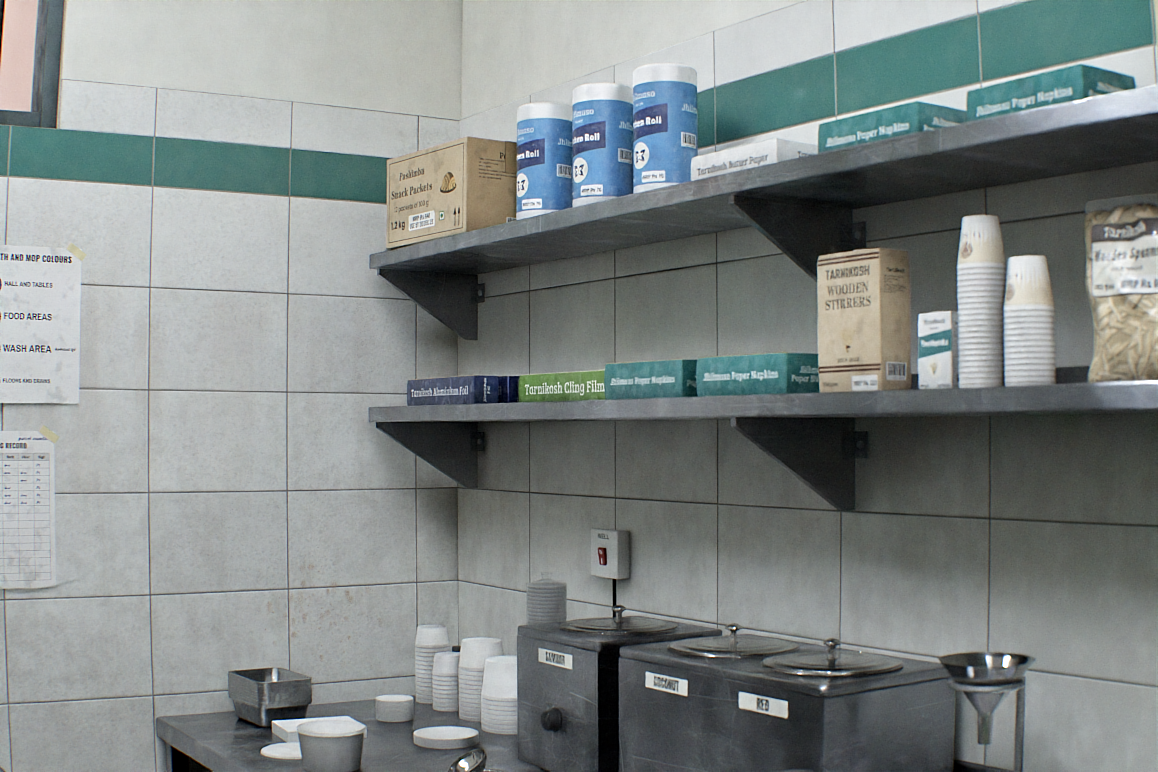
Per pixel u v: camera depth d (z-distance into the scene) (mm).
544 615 2655
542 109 2652
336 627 3063
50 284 2736
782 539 2355
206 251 2924
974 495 2022
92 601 2767
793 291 2344
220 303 2939
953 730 1989
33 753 2683
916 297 2121
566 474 2877
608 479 2759
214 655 2907
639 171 2382
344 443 3088
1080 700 1853
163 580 2852
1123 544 1806
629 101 2529
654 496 2640
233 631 2933
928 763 1959
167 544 2860
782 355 2080
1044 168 1840
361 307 3118
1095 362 1682
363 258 3124
